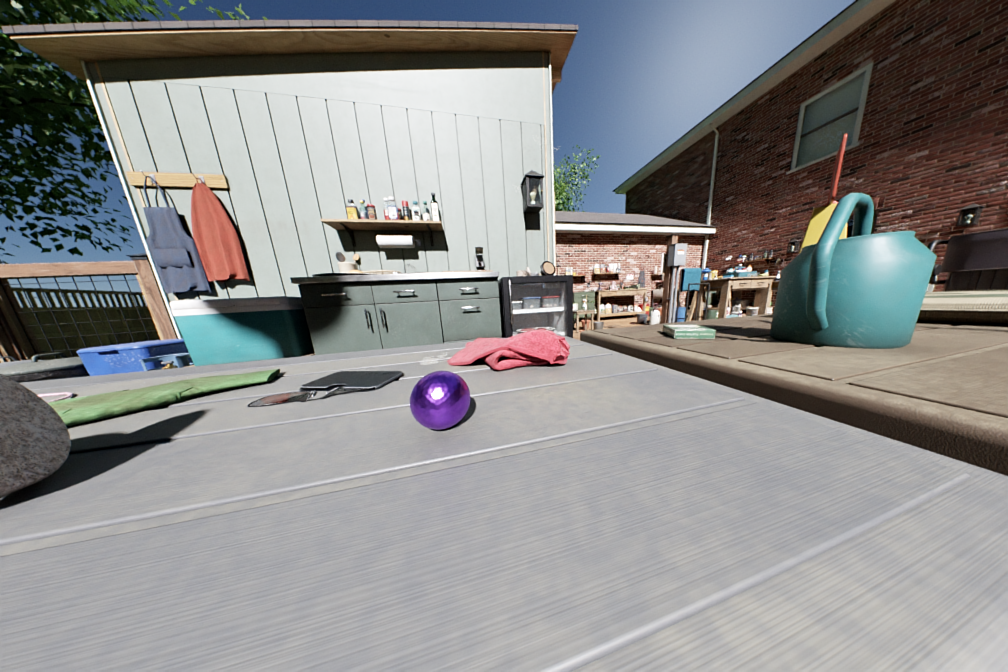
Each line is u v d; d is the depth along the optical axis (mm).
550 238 2220
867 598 60
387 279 1403
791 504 87
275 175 1654
